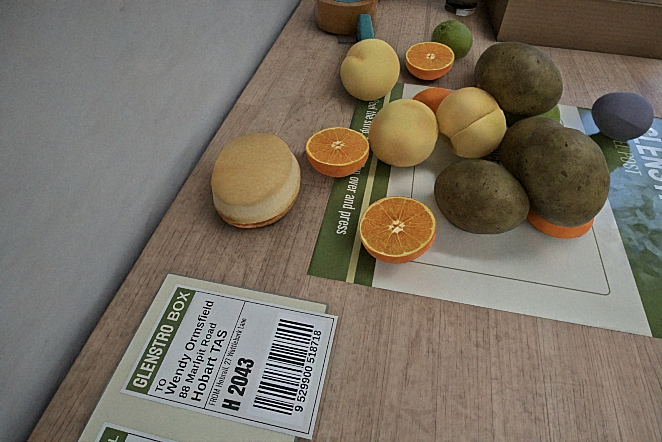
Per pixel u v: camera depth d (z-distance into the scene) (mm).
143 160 421
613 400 317
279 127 543
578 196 342
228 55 580
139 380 319
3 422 294
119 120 373
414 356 340
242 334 347
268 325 353
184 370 325
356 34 699
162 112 440
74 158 326
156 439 292
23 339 303
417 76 615
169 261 399
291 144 520
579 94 610
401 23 760
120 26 352
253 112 565
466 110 441
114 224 391
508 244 418
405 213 398
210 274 390
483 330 356
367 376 329
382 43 543
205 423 300
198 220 435
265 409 307
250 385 319
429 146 454
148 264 397
